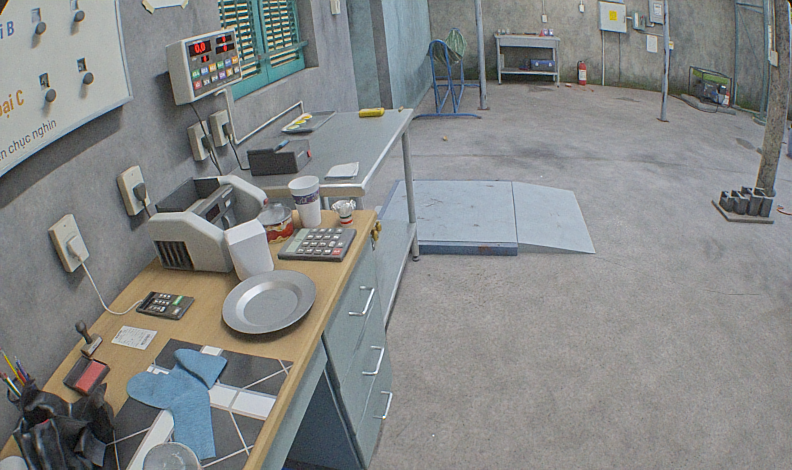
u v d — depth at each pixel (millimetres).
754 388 1130
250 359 684
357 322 1048
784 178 2774
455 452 1254
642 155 3318
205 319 790
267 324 759
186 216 877
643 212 2445
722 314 1540
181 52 941
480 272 2098
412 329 1798
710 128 4126
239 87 1591
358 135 1571
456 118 4566
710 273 1814
